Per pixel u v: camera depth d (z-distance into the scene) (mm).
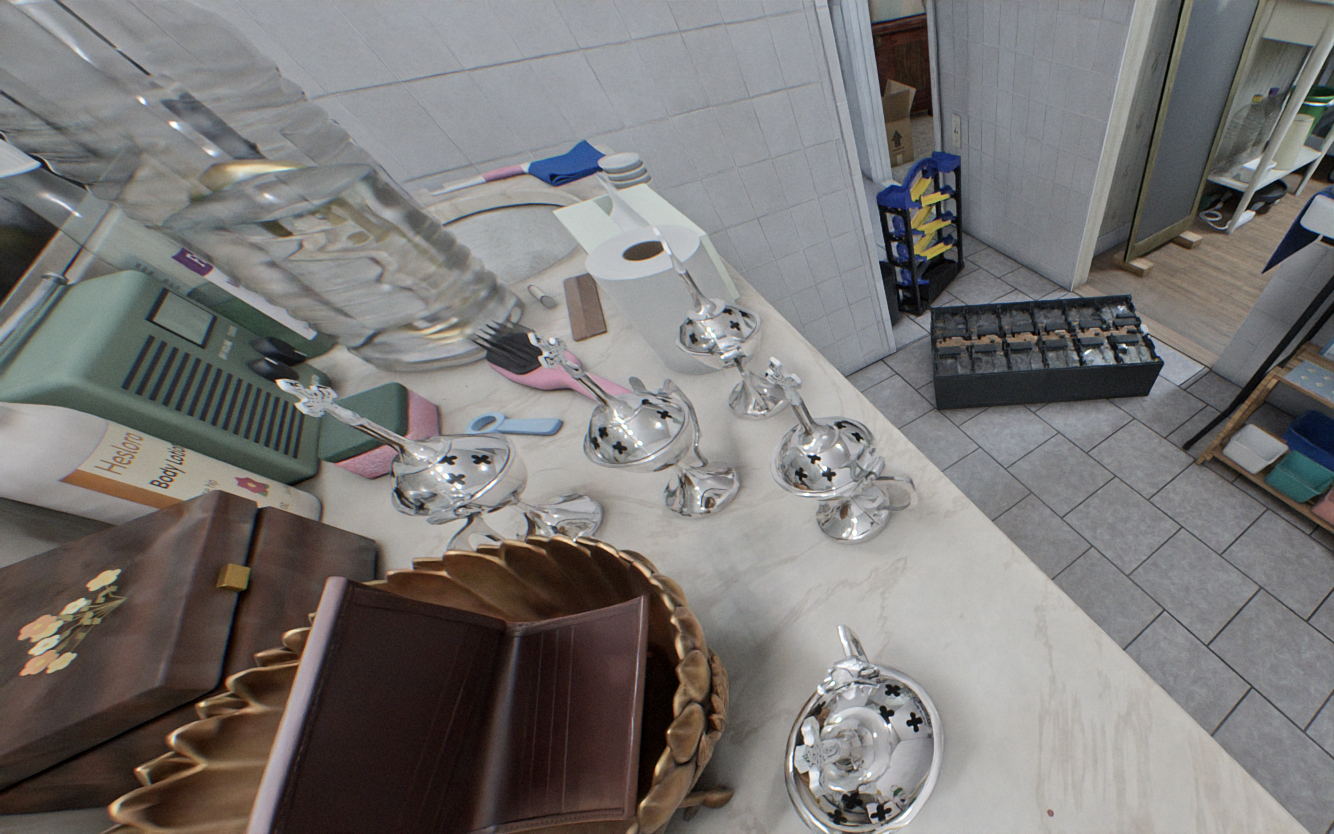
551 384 405
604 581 213
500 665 202
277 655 165
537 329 471
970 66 1704
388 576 179
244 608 233
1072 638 272
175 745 147
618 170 509
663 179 956
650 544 318
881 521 315
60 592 218
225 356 351
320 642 122
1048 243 1911
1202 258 2096
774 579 300
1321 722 993
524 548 197
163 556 228
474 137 761
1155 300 1916
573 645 204
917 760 163
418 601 151
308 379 407
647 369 428
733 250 1140
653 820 141
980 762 236
